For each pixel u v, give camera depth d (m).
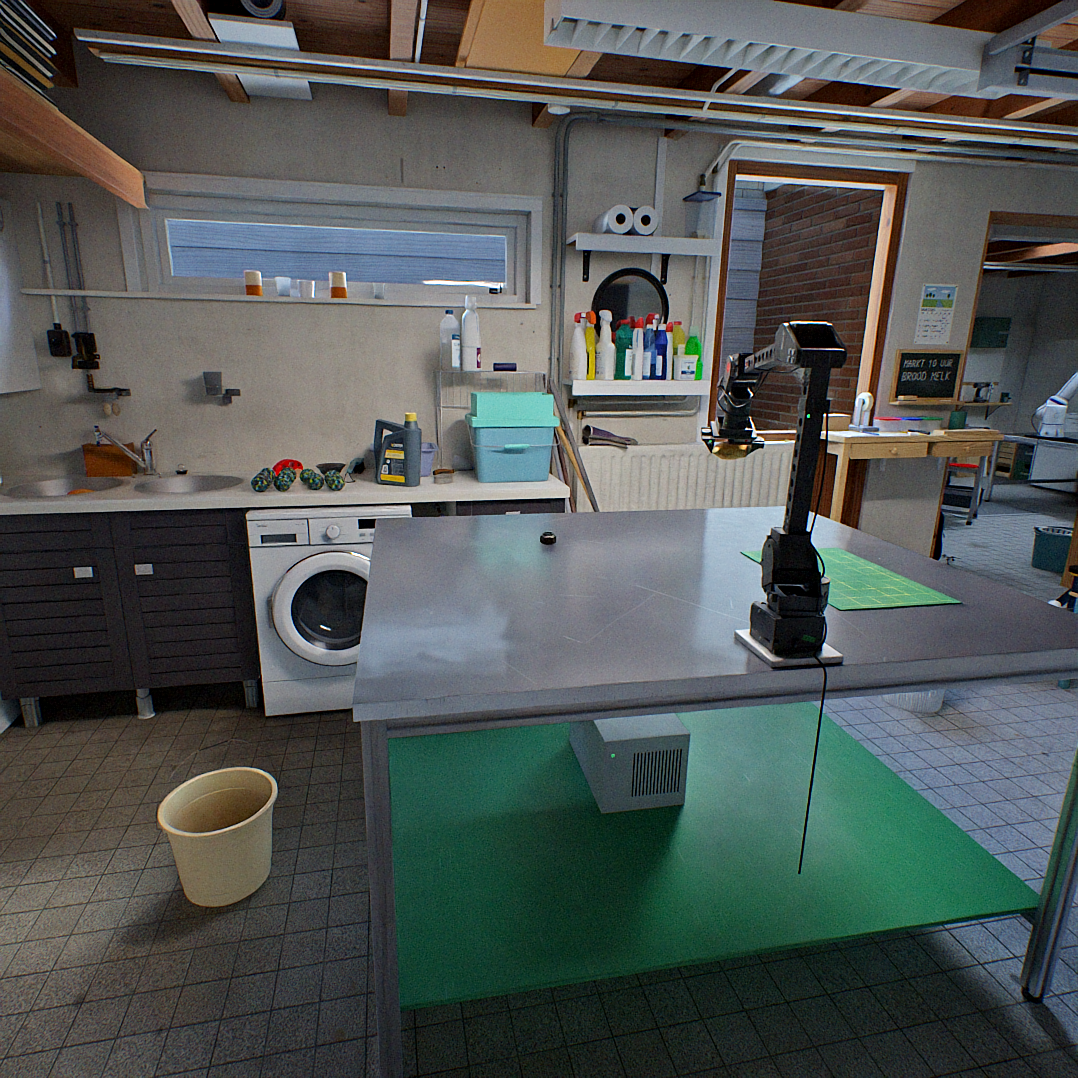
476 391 3.158
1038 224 3.706
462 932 1.444
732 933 1.451
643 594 1.552
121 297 2.769
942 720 2.771
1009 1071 1.411
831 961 1.659
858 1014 1.526
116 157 2.384
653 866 1.637
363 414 3.080
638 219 2.889
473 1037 1.463
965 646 1.294
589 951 1.402
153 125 2.644
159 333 2.830
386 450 2.717
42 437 2.839
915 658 1.239
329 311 2.942
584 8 1.757
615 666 1.190
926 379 3.618
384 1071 1.260
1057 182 3.495
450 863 1.637
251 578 2.644
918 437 3.307
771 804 1.869
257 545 2.509
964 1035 1.484
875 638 1.325
